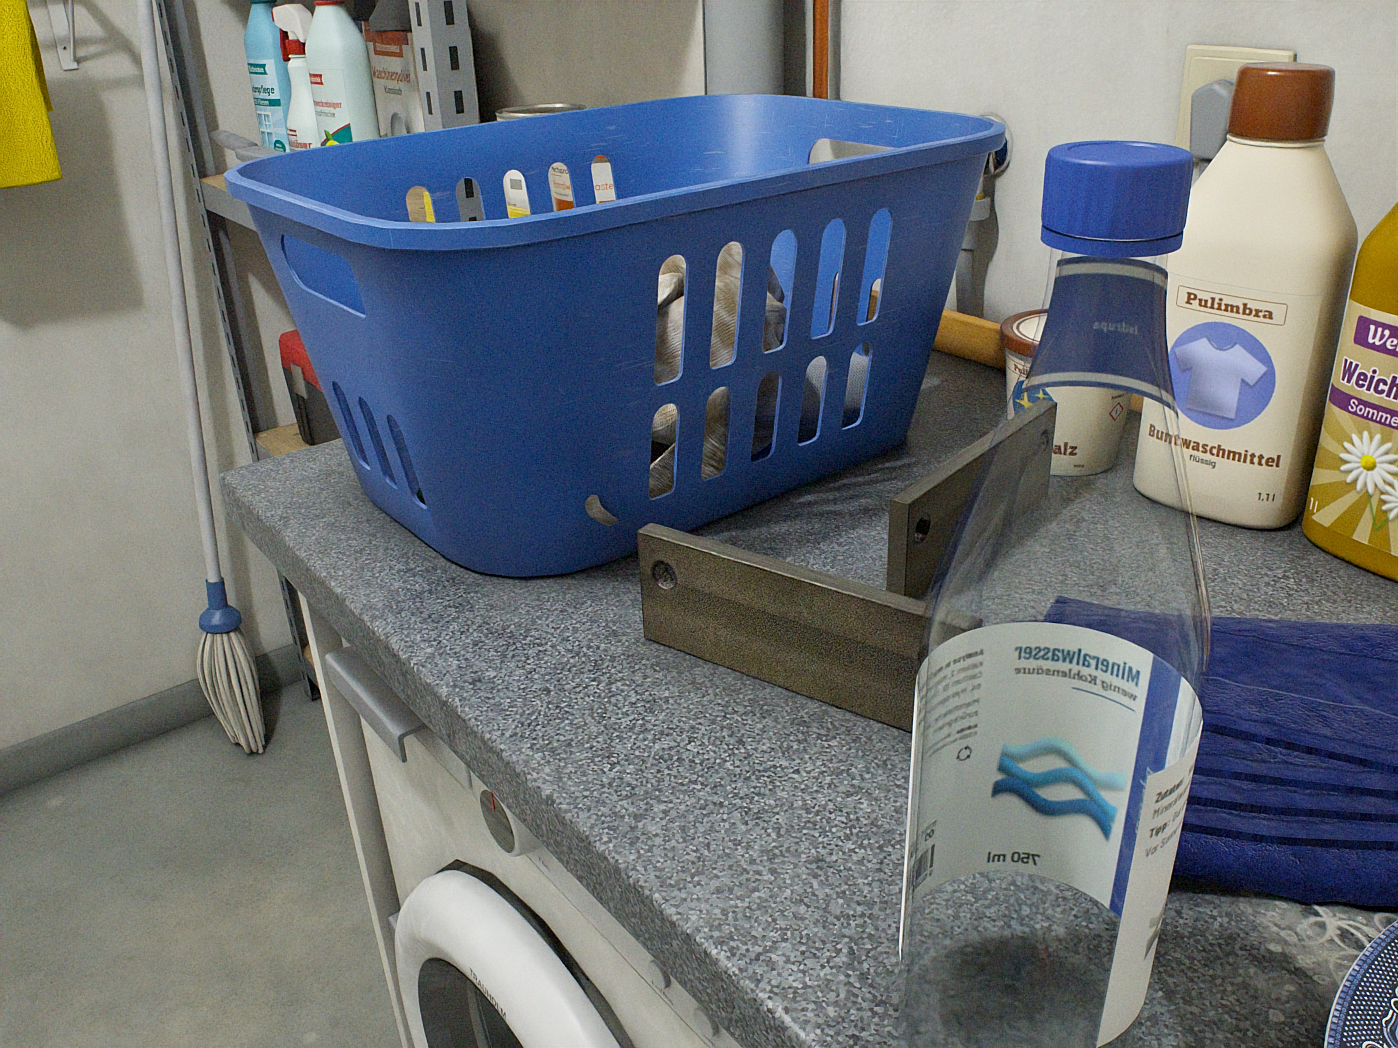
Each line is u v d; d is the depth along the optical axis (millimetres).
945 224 748
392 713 802
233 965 1587
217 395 1944
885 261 729
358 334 649
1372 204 757
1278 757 470
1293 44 766
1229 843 440
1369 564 652
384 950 1084
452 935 777
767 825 489
